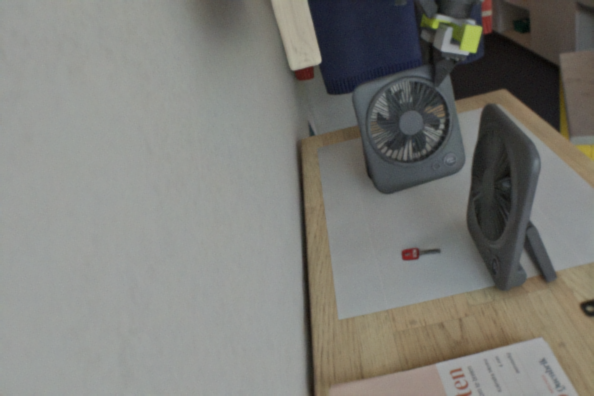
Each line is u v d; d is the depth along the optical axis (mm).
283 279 534
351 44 1271
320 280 649
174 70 319
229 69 508
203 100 375
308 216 793
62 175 165
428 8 678
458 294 562
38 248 143
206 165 343
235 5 655
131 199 214
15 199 138
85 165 181
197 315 259
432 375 453
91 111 195
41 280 141
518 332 493
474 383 433
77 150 178
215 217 335
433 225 685
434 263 617
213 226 326
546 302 516
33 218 144
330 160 944
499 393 418
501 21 3655
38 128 157
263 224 496
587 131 812
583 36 2549
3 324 122
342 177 873
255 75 689
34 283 138
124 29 249
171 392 207
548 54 2949
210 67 424
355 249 685
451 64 703
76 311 155
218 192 357
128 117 230
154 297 213
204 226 307
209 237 311
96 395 154
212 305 286
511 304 527
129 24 257
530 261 574
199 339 253
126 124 226
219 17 519
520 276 528
